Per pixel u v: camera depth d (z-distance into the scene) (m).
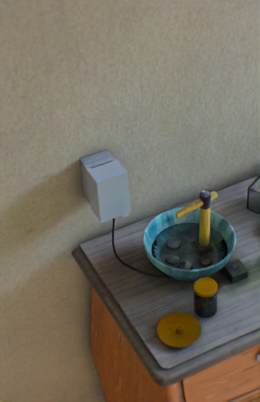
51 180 1.979
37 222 2.037
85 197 2.044
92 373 2.511
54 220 2.061
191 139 2.128
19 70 1.755
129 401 2.175
